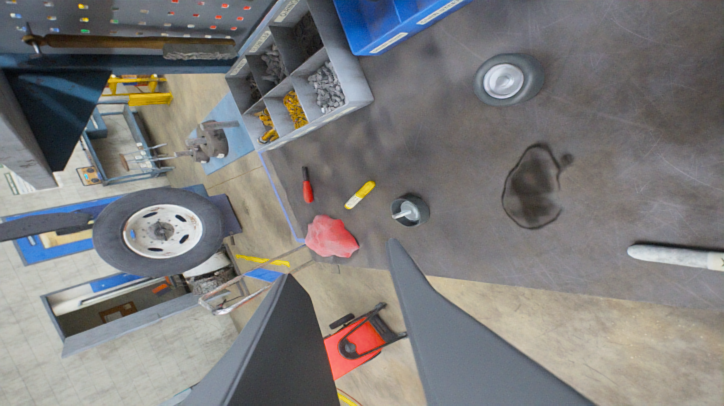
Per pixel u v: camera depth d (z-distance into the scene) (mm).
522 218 412
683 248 308
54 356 4912
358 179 621
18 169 415
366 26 475
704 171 280
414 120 480
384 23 454
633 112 300
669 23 265
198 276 4487
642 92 291
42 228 2583
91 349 5148
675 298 326
